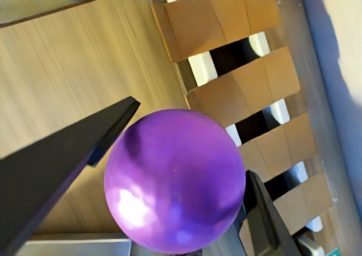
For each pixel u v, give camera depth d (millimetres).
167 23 212
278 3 294
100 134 53
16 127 226
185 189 57
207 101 233
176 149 59
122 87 250
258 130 288
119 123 63
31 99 228
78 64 236
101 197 254
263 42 245
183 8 218
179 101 269
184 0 218
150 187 58
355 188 356
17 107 225
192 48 224
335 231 356
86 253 238
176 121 65
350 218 362
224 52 266
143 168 59
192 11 221
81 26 234
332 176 344
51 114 234
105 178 69
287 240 61
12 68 221
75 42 234
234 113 243
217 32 229
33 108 229
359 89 290
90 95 242
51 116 234
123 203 61
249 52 261
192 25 222
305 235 324
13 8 629
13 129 226
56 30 228
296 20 303
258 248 61
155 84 260
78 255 236
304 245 309
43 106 231
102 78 244
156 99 261
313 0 295
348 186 355
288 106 312
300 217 279
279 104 258
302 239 315
